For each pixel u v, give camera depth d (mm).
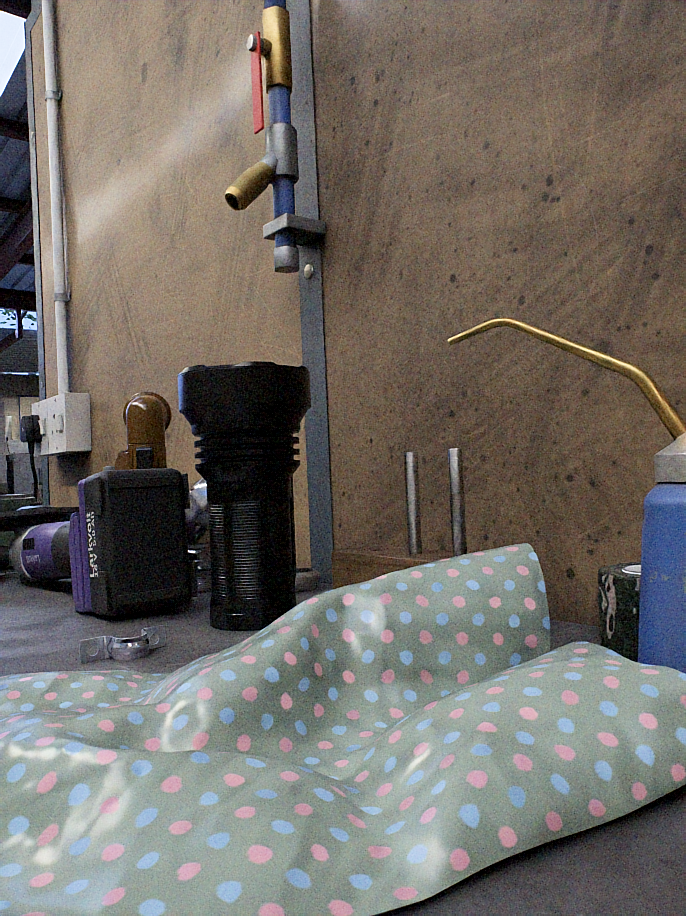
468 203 585
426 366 626
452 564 363
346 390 715
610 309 488
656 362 463
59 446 1303
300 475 782
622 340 481
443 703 265
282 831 197
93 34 1245
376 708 312
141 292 1111
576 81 506
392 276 659
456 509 446
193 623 561
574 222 509
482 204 574
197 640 501
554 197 521
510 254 553
